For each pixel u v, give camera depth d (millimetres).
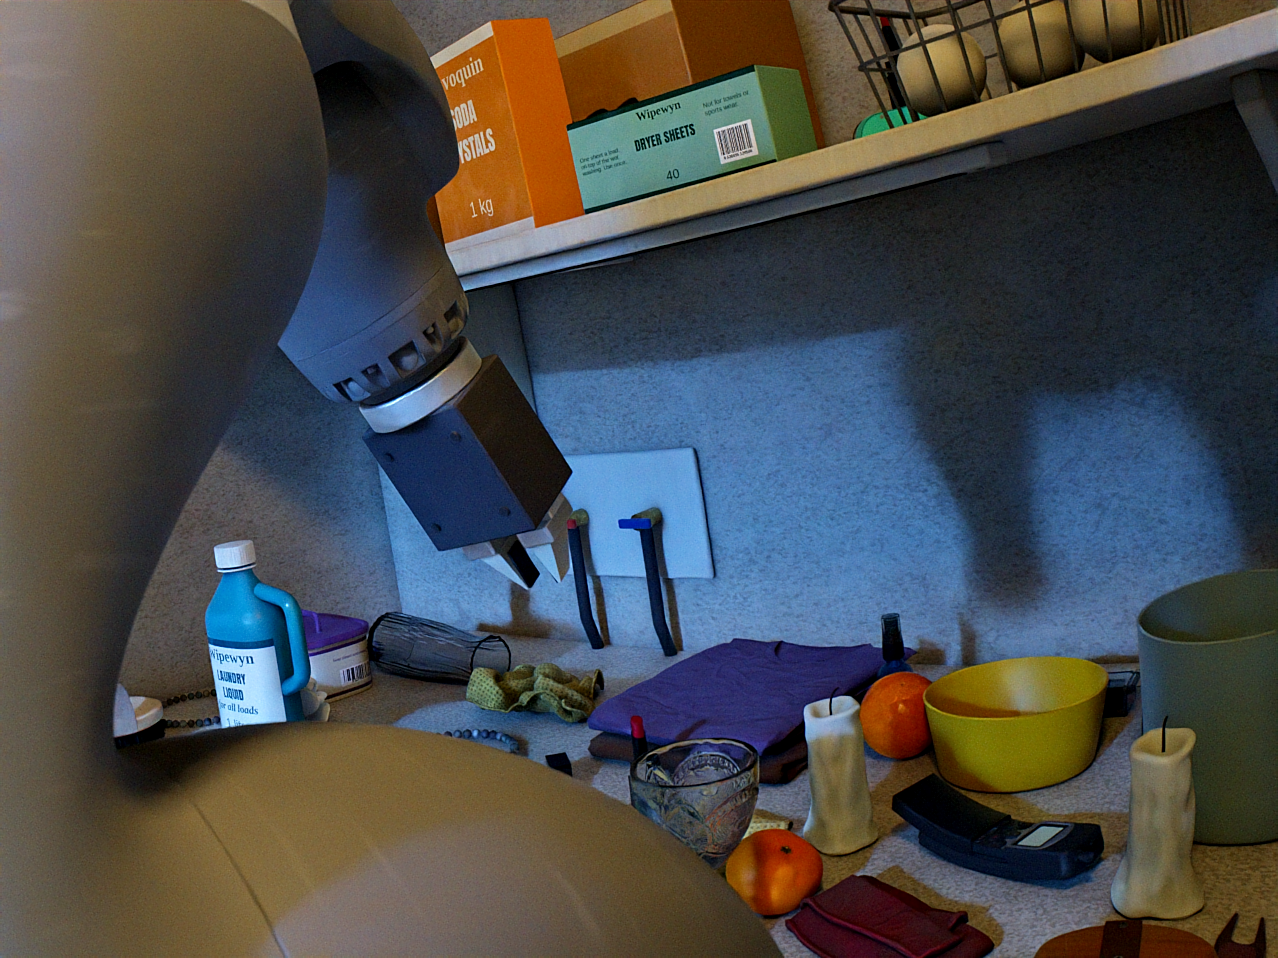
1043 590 920
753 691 1008
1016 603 947
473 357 622
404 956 138
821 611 1156
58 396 164
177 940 138
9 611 150
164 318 177
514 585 1586
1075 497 894
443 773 177
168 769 182
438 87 581
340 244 583
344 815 163
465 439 601
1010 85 617
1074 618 887
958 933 536
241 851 156
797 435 1184
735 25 1069
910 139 649
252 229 194
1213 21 748
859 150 682
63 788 144
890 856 685
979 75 680
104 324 170
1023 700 788
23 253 169
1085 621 875
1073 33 574
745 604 1248
